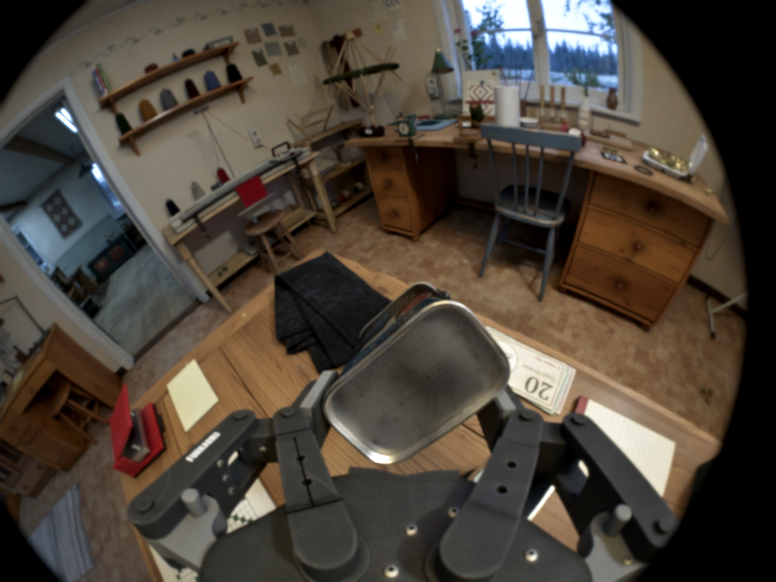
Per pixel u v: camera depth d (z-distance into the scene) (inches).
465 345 3.60
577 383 9.08
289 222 81.26
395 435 4.02
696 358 22.78
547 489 3.77
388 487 2.20
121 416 11.40
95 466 43.73
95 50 27.07
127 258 168.49
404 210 65.18
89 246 146.14
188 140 57.53
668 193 17.21
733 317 19.15
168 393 15.52
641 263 27.61
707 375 19.36
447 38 43.40
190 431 12.96
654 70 14.85
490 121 47.54
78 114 33.31
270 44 57.03
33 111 23.30
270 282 76.97
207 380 15.48
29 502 33.09
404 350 3.79
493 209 64.59
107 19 23.43
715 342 20.95
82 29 20.00
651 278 26.99
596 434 2.11
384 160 57.93
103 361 60.99
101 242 152.59
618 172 22.25
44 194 104.51
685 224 17.79
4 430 26.11
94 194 135.22
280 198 85.92
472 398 3.68
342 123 85.59
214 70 51.92
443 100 56.05
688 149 18.66
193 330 71.66
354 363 4.49
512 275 53.13
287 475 2.17
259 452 3.38
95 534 29.58
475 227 69.02
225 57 50.65
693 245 17.77
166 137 53.02
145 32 33.31
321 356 14.10
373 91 70.69
